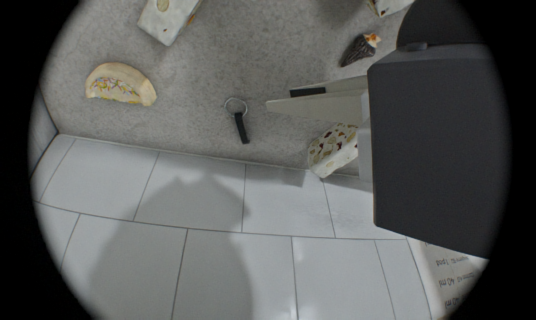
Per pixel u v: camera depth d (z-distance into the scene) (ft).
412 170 0.181
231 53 0.783
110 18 0.651
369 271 1.002
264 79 0.868
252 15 0.686
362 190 1.354
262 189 1.169
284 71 0.845
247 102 0.950
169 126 1.040
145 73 0.823
